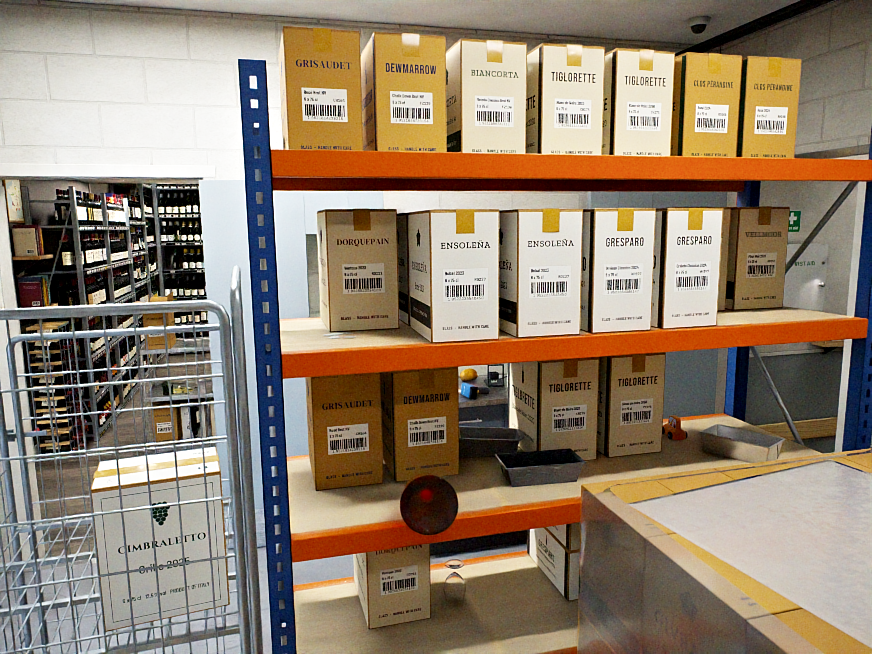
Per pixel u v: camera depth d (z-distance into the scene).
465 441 2.112
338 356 1.549
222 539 1.496
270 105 3.478
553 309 1.699
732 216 2.148
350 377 1.857
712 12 3.450
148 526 1.430
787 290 4.353
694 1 3.275
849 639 1.021
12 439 1.957
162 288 9.252
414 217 1.751
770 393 4.634
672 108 2.056
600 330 1.747
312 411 1.845
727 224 2.108
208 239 3.428
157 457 1.565
